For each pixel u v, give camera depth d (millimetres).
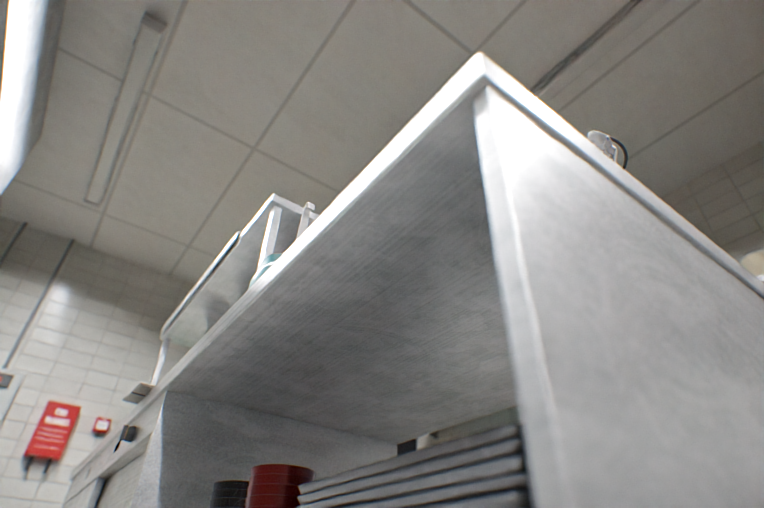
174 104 2503
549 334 278
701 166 2769
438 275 669
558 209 380
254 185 2982
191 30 2173
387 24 2129
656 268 460
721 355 453
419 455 457
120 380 3253
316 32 2167
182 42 2221
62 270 3366
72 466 2868
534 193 366
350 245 617
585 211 416
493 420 3405
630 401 299
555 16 2083
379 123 2572
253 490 762
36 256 3308
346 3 2059
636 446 277
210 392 1076
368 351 879
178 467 1010
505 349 858
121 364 3305
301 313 767
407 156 491
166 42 2222
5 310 3044
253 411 1169
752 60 2229
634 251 445
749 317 592
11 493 2646
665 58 2231
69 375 3085
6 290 3100
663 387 339
